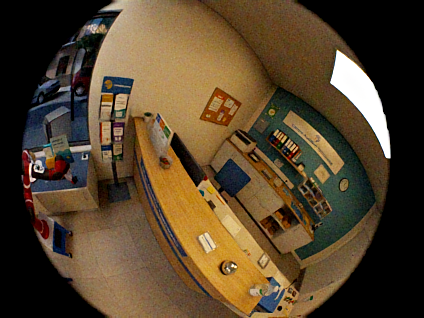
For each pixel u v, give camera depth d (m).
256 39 0.718
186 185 0.685
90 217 0.791
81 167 0.690
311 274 0.752
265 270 0.643
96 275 0.312
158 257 0.948
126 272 0.596
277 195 1.697
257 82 1.640
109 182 1.303
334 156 1.144
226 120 2.006
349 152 0.862
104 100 0.561
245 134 2.178
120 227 0.978
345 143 0.924
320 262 0.842
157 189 0.562
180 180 0.692
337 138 1.063
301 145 1.678
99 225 0.813
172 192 0.597
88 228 0.678
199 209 0.594
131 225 1.083
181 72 0.957
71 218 0.563
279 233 1.679
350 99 0.296
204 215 0.577
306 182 1.625
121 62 0.532
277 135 1.802
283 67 0.993
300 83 1.039
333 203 1.123
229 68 1.183
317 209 1.356
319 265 0.787
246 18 0.397
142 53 0.583
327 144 1.245
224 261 0.393
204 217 0.567
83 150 0.801
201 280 0.458
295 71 0.865
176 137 0.958
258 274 0.369
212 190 1.212
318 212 1.251
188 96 1.249
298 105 1.579
